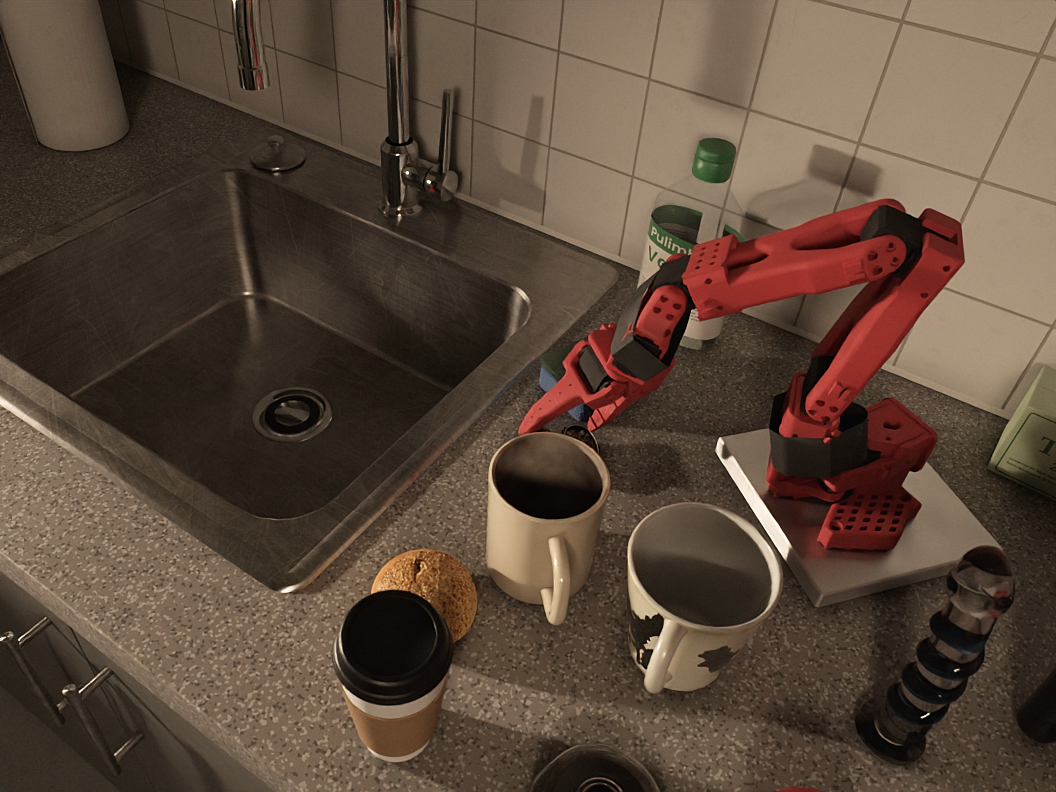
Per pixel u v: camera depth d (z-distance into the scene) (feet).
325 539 2.088
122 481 2.183
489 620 1.959
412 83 3.164
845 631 1.993
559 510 2.117
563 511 2.112
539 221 3.182
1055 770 1.775
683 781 1.714
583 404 2.404
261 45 2.317
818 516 2.167
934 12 2.114
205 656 1.853
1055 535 2.245
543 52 2.787
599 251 3.093
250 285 3.699
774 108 2.464
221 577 2.003
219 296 3.646
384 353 3.469
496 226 3.182
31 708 4.198
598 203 2.989
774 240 1.816
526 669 1.875
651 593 1.926
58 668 3.173
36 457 2.240
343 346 3.507
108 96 3.391
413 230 3.133
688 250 2.517
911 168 2.343
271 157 3.415
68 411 2.358
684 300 1.848
